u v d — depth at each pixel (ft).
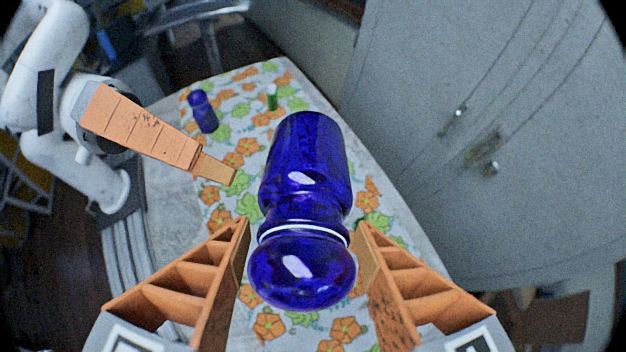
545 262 0.708
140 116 0.235
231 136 1.706
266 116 1.843
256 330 1.054
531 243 0.842
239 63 6.576
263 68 2.214
